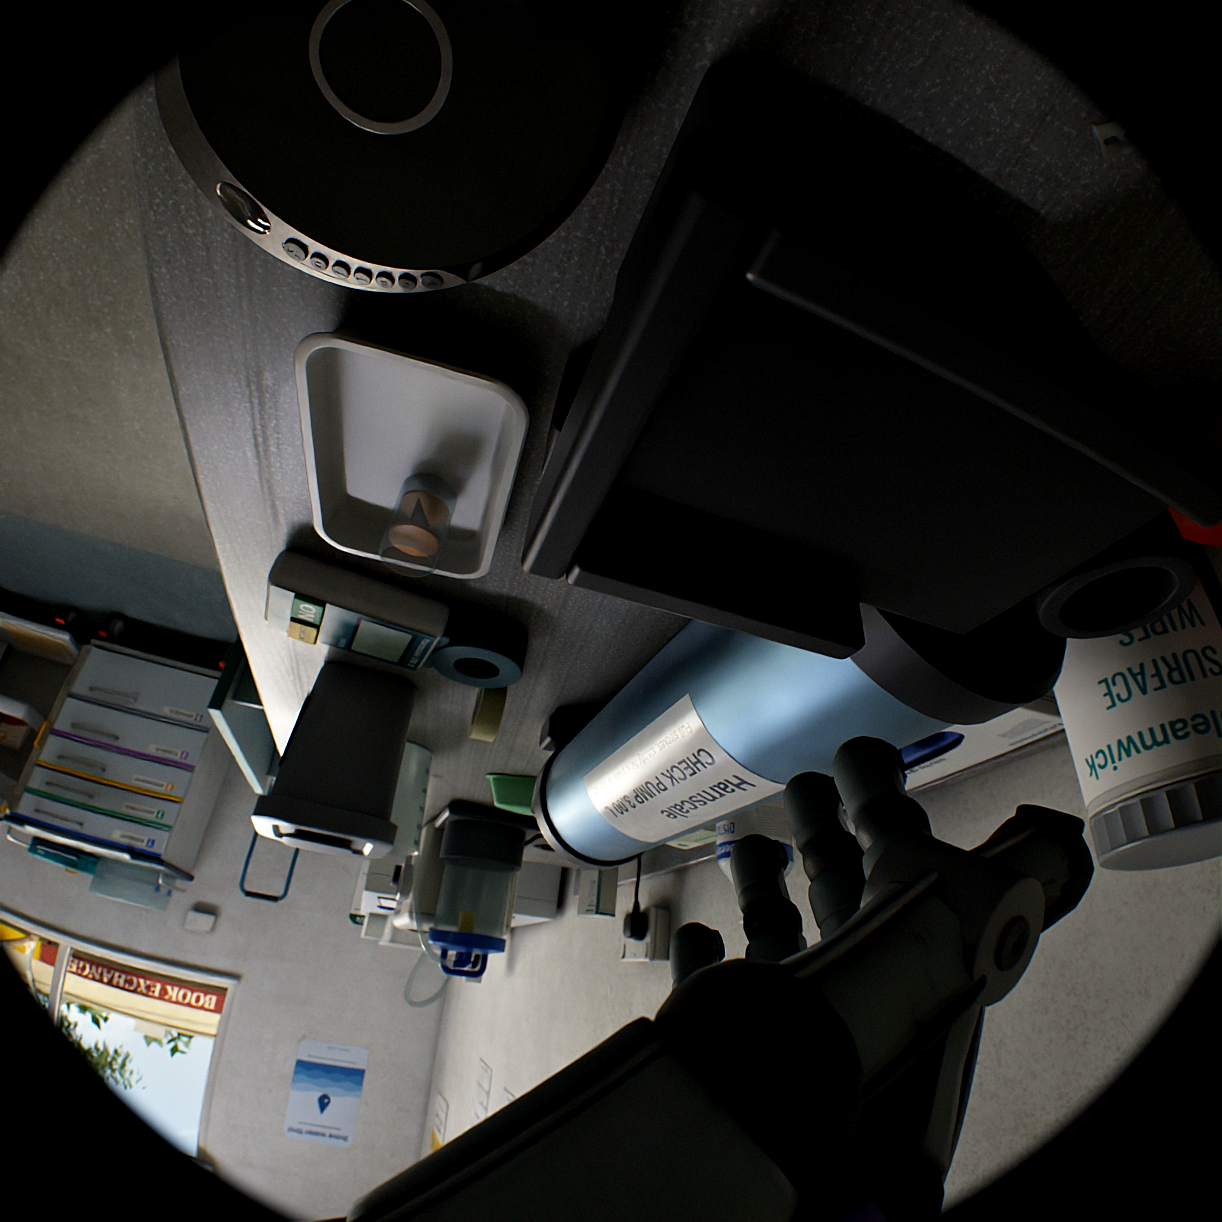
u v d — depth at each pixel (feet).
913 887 0.225
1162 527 0.494
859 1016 0.189
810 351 0.361
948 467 0.427
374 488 1.070
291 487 1.098
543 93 0.495
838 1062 0.170
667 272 0.284
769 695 0.849
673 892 2.975
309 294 0.767
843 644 0.558
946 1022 0.197
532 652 1.568
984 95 0.511
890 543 0.502
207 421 0.969
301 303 0.779
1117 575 0.594
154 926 7.698
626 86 0.495
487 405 0.896
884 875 0.249
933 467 0.428
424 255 0.632
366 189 0.573
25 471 5.571
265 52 0.459
